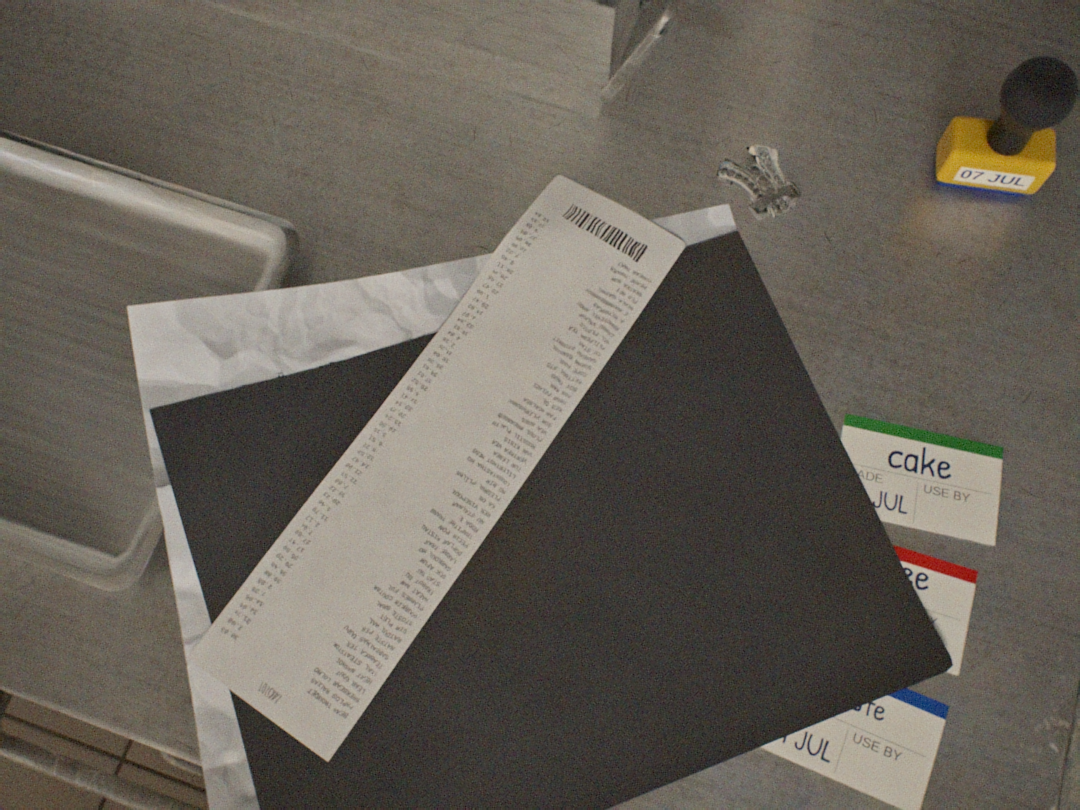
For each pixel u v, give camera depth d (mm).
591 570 443
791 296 487
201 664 427
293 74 528
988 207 504
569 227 494
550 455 460
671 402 468
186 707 424
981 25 540
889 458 460
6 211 500
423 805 411
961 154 480
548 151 513
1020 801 413
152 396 442
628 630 434
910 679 423
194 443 443
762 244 497
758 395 469
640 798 413
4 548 430
